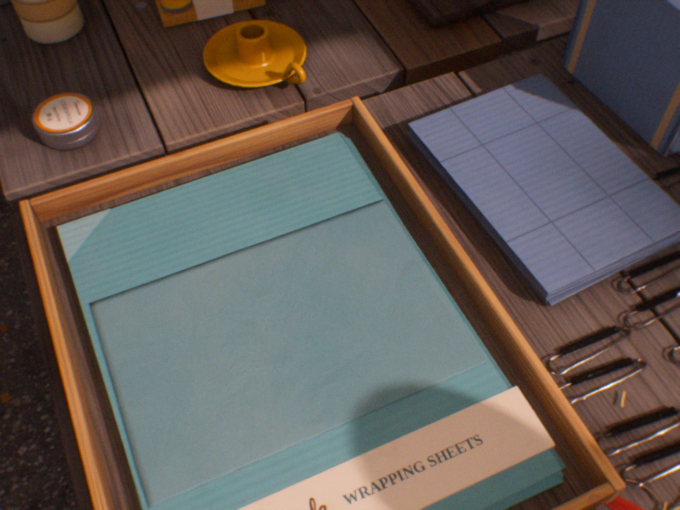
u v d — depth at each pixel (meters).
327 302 0.551
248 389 0.509
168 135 0.742
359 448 0.484
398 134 0.684
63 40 0.830
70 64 0.809
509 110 0.674
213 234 0.592
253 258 0.576
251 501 0.464
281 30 0.825
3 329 1.485
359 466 0.476
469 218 0.623
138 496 0.468
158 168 0.626
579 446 0.480
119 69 0.804
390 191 0.633
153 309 0.549
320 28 0.844
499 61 0.745
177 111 0.763
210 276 0.566
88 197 0.617
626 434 0.508
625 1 0.630
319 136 0.674
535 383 0.510
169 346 0.530
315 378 0.513
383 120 0.696
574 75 0.728
